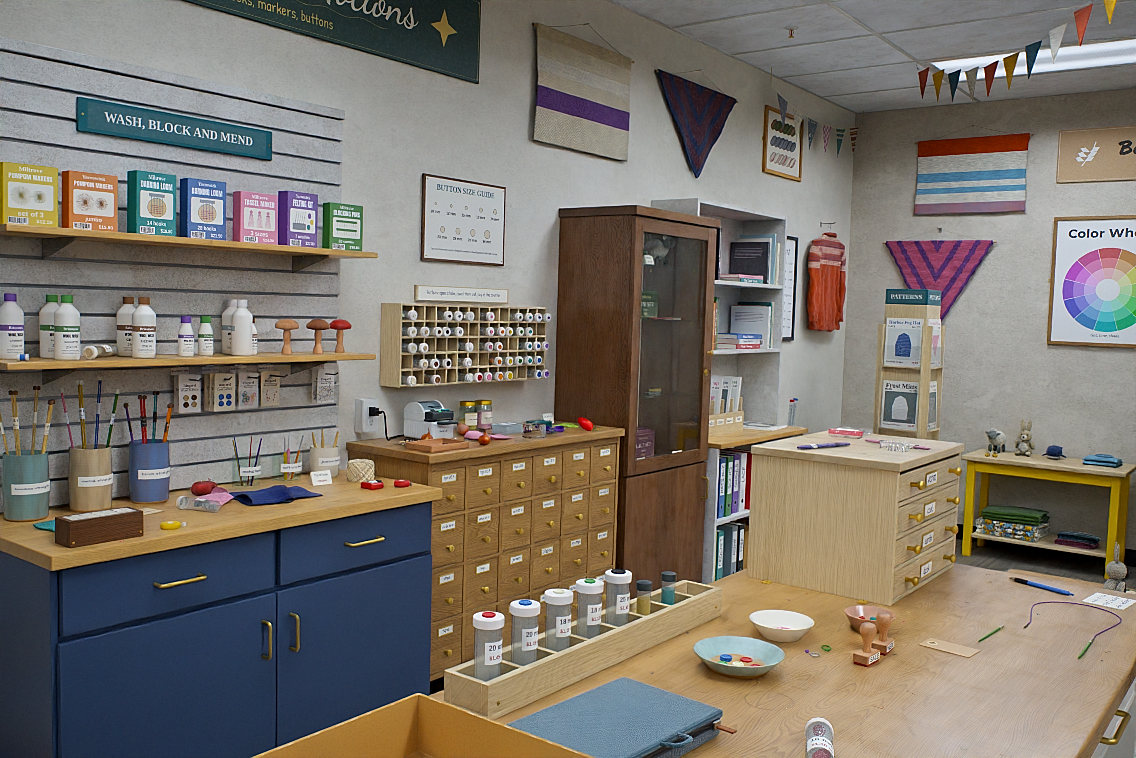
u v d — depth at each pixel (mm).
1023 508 6120
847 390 6978
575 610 3966
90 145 2687
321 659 2830
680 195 5129
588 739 1168
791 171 6112
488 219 3975
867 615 1758
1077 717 1356
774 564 2008
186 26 2905
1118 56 5137
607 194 4623
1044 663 1570
